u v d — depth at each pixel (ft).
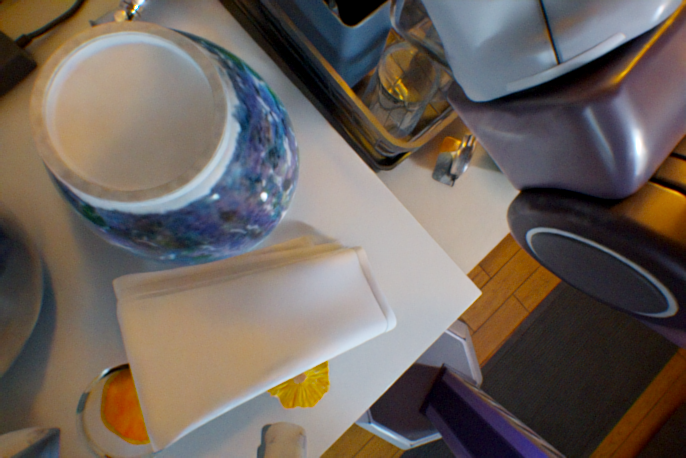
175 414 0.756
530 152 0.431
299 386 1.287
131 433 0.909
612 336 4.687
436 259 1.382
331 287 1.091
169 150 0.891
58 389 1.214
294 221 1.339
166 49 0.910
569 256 0.511
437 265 1.381
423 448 4.324
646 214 0.388
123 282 0.856
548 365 4.561
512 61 0.333
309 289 1.049
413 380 3.547
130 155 0.880
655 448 4.390
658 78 0.319
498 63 0.342
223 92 0.882
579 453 4.511
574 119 0.338
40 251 1.242
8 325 0.905
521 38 0.320
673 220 0.377
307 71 1.478
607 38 0.299
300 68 1.476
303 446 0.290
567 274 0.577
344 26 0.984
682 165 0.391
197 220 0.959
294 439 0.290
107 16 1.203
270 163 1.059
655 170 0.389
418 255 1.376
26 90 1.279
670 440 4.341
